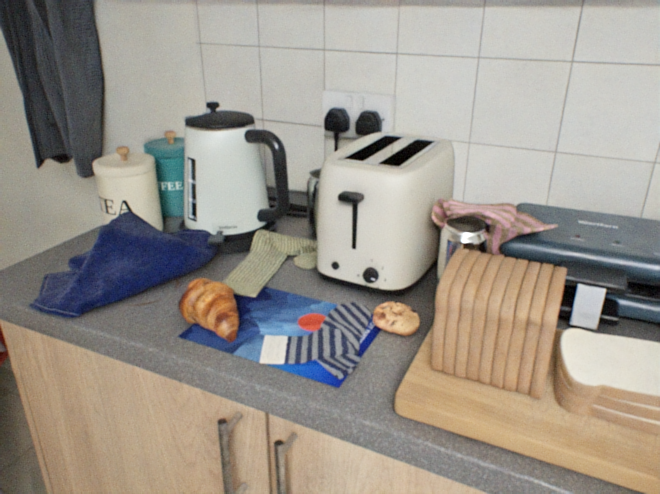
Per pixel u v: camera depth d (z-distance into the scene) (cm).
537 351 57.6
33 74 131.6
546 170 101.9
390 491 68.6
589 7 89.8
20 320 83.9
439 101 105.8
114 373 85.4
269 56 118.1
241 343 73.7
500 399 60.7
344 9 107.3
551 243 78.5
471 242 76.8
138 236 89.3
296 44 114.3
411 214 79.7
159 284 87.2
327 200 82.8
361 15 106.2
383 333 75.9
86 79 135.5
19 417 192.9
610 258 75.4
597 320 73.2
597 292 71.8
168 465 88.4
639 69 90.0
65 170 161.4
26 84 131.2
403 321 75.5
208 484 85.4
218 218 96.8
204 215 97.1
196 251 90.2
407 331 74.9
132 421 88.2
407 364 69.8
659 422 55.8
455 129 106.4
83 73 134.7
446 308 60.4
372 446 61.5
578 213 88.2
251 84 122.6
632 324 77.9
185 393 79.5
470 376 62.6
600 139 96.2
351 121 111.5
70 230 170.7
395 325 75.6
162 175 110.1
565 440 55.3
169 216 113.7
